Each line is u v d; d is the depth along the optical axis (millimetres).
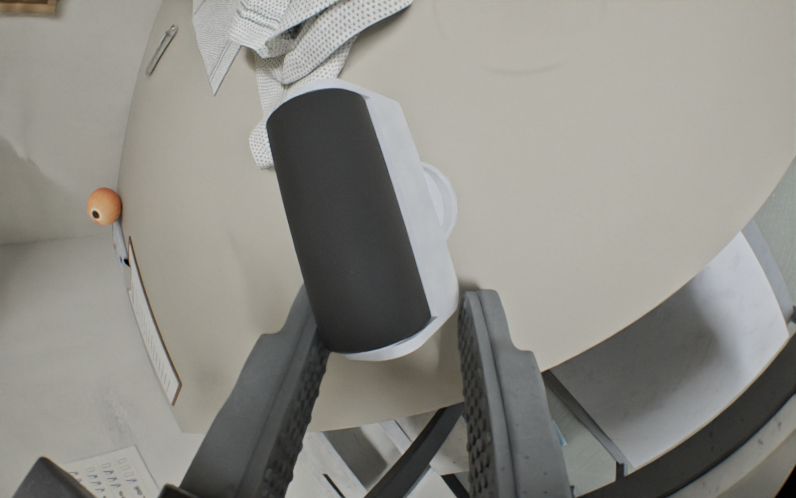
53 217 530
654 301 59
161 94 315
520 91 84
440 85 102
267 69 163
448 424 308
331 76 122
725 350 190
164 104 305
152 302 420
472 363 64
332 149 67
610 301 69
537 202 84
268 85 163
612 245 69
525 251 87
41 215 496
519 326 89
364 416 136
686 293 263
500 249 93
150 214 364
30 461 208
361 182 67
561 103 77
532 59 80
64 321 490
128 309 639
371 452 778
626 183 66
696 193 50
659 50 52
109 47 363
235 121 192
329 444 549
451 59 98
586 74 70
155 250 360
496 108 90
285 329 72
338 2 97
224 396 259
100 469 327
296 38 117
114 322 590
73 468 281
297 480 597
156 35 355
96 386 458
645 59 56
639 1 52
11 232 445
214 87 209
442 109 103
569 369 388
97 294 598
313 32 108
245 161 185
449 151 102
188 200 256
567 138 77
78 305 542
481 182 96
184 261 278
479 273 98
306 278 70
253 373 59
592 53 67
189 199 254
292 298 164
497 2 84
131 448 416
